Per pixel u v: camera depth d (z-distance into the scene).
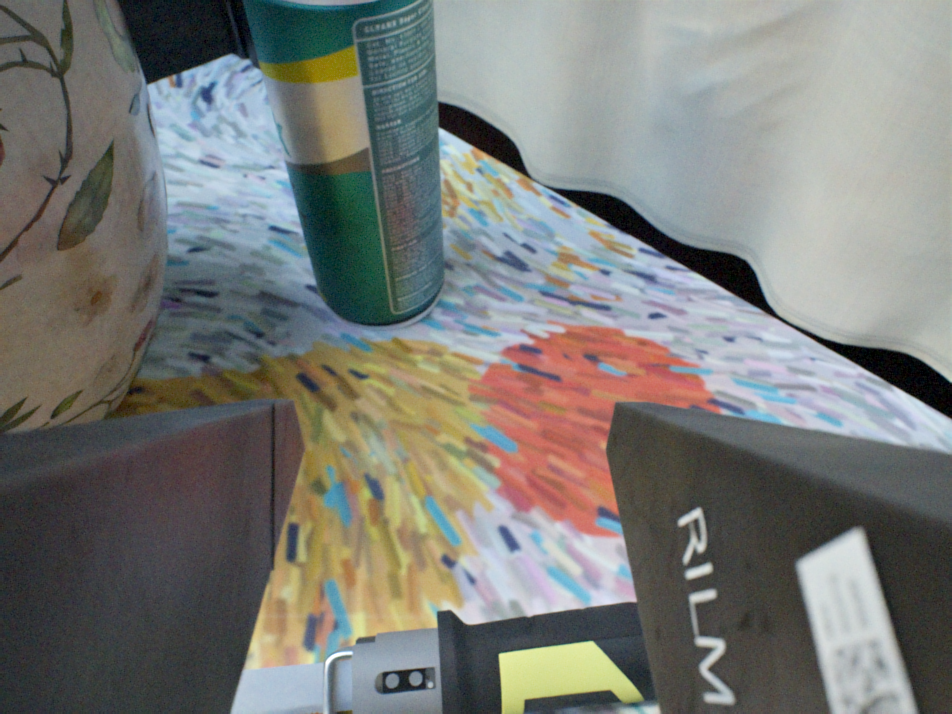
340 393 0.282
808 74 0.270
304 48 0.200
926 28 0.215
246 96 0.431
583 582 0.234
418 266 0.283
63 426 0.061
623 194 0.373
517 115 0.391
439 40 0.403
